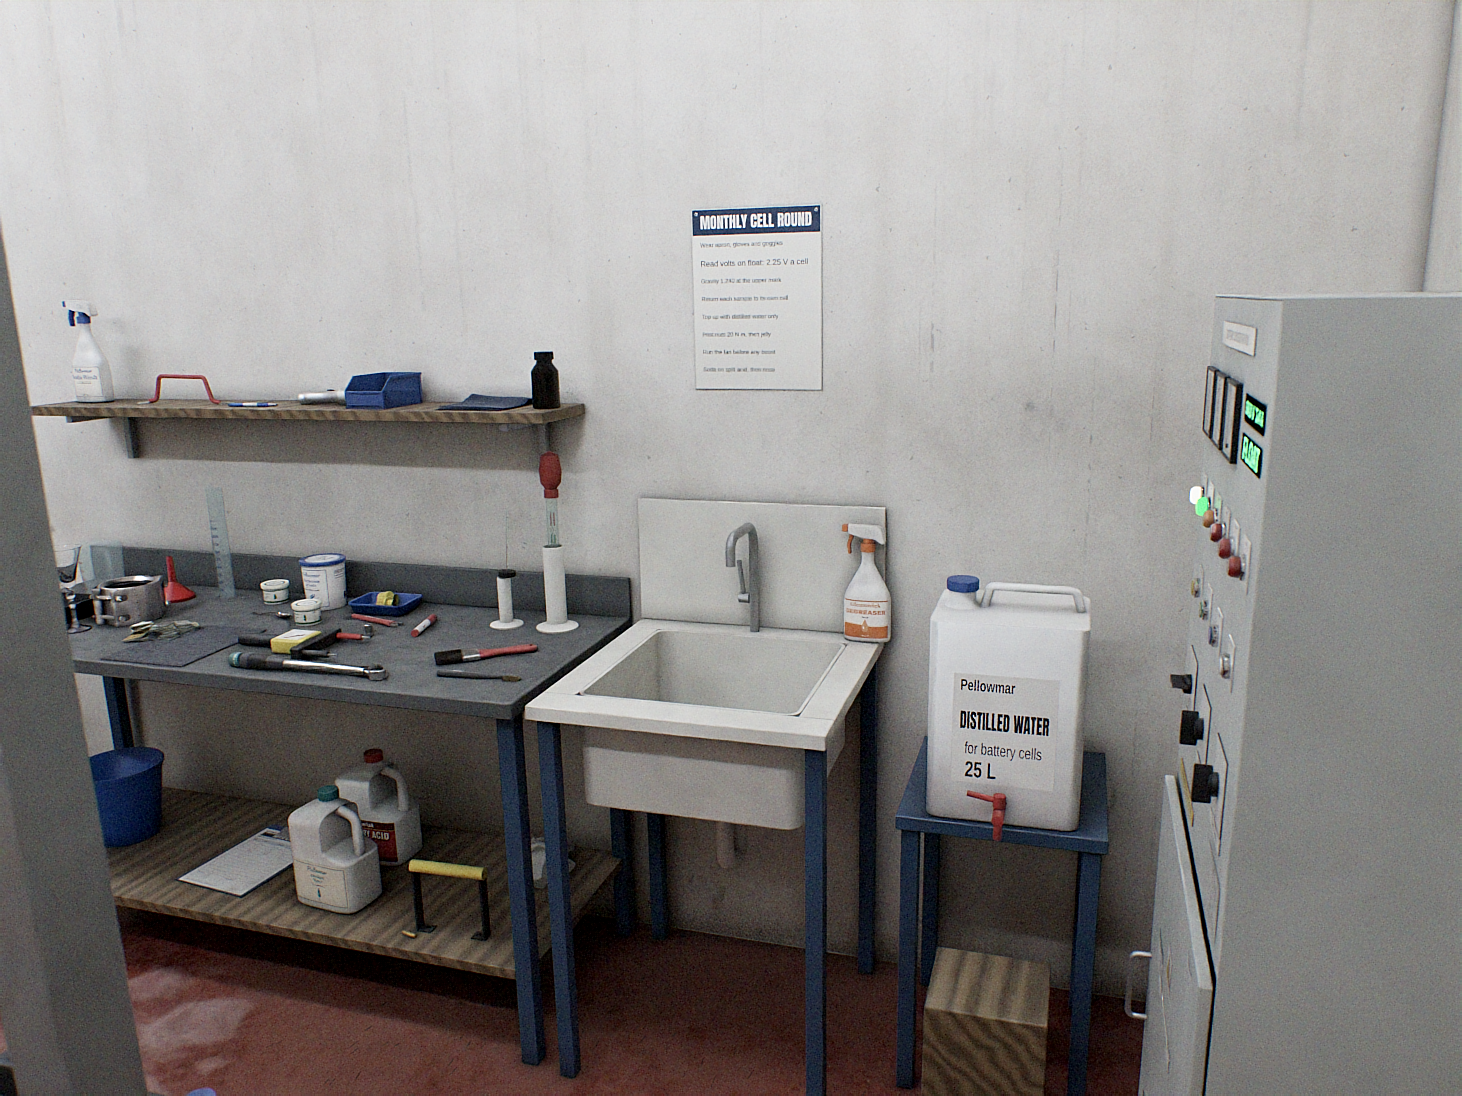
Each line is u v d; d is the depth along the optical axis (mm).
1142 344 2240
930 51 2231
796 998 2604
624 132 2456
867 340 2403
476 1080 2346
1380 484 1077
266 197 2765
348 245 2727
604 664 2366
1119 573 2358
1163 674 2379
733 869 2811
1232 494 1338
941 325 2349
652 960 2764
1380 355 1051
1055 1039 2442
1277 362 1080
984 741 2076
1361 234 2080
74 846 726
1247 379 1266
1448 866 1139
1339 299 1050
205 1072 2381
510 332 2651
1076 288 2253
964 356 2350
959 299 2326
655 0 2370
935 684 2081
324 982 2695
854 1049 2423
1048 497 2366
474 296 2658
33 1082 739
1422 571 1083
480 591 2815
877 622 2459
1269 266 2139
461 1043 2465
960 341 2345
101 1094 756
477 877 2432
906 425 2421
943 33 2216
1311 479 1094
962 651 2049
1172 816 1660
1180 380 2234
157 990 2671
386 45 2576
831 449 2483
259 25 2662
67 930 724
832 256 2384
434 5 2519
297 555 2992
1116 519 2334
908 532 2474
